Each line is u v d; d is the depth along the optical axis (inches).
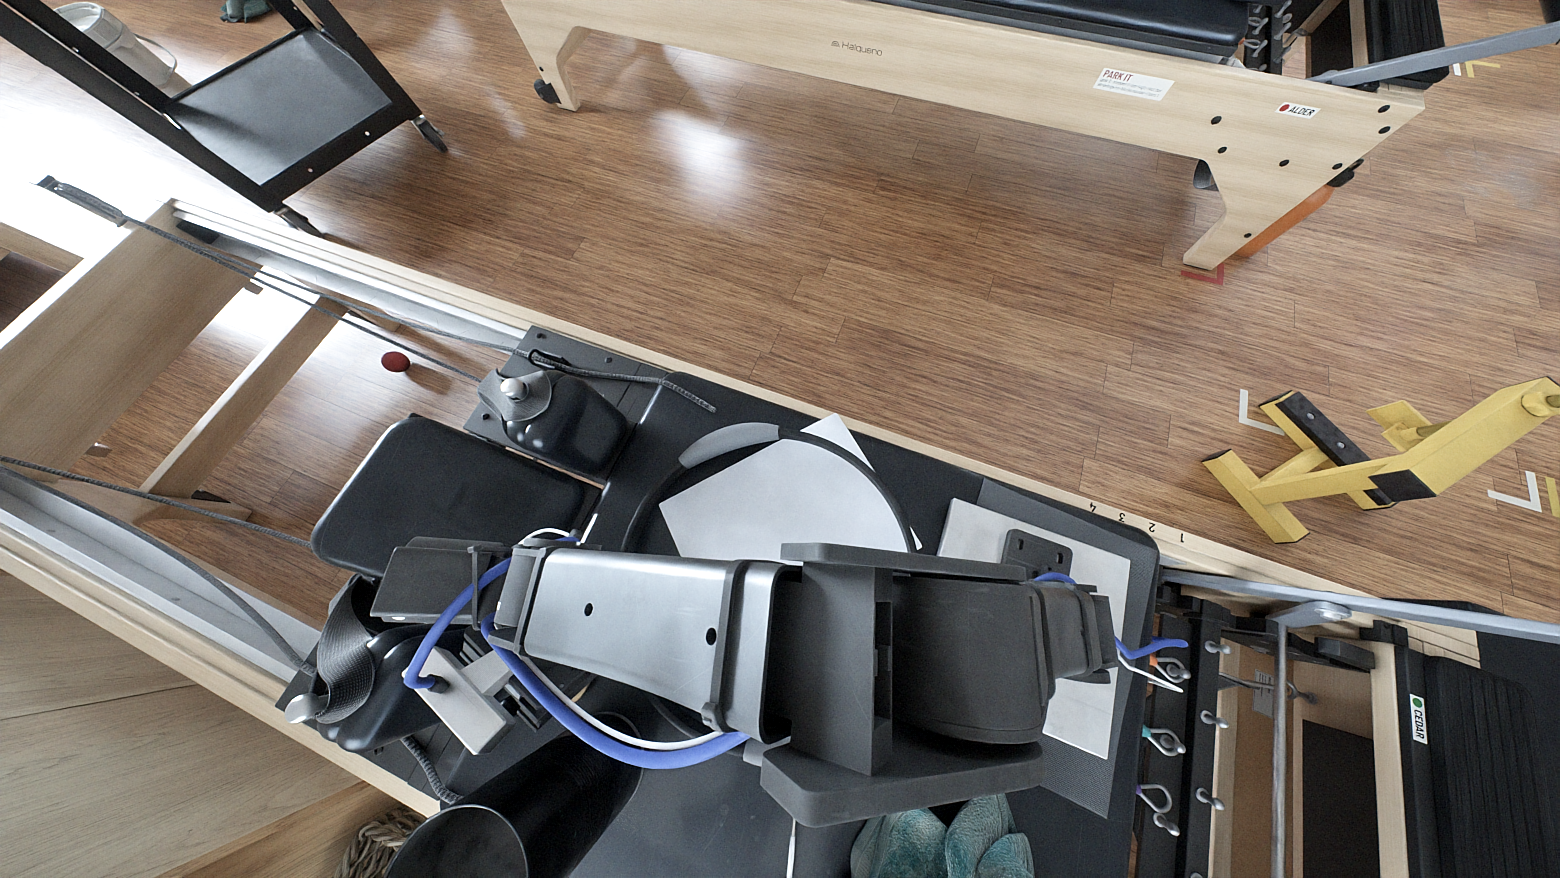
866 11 38.66
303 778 24.41
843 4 38.81
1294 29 44.58
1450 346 44.64
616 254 52.72
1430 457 27.10
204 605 25.08
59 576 23.72
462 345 49.02
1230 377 44.34
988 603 6.34
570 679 14.16
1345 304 46.75
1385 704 19.69
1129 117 38.63
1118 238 50.84
